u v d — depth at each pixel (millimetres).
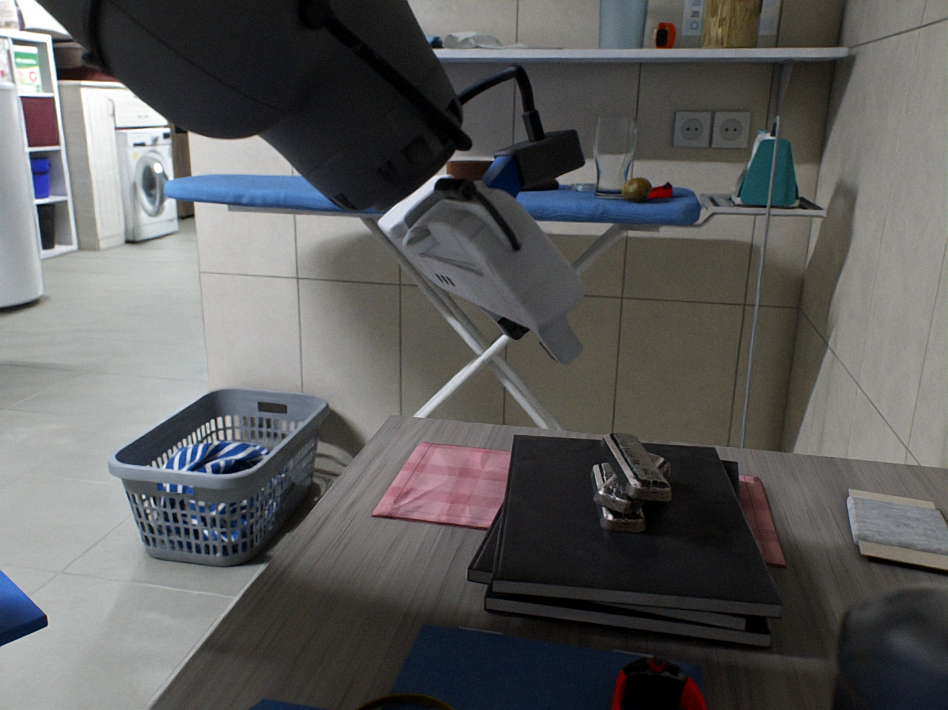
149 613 1835
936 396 1139
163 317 4300
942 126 1203
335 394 2439
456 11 2065
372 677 462
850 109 1738
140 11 373
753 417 2193
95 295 4755
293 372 2448
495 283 437
